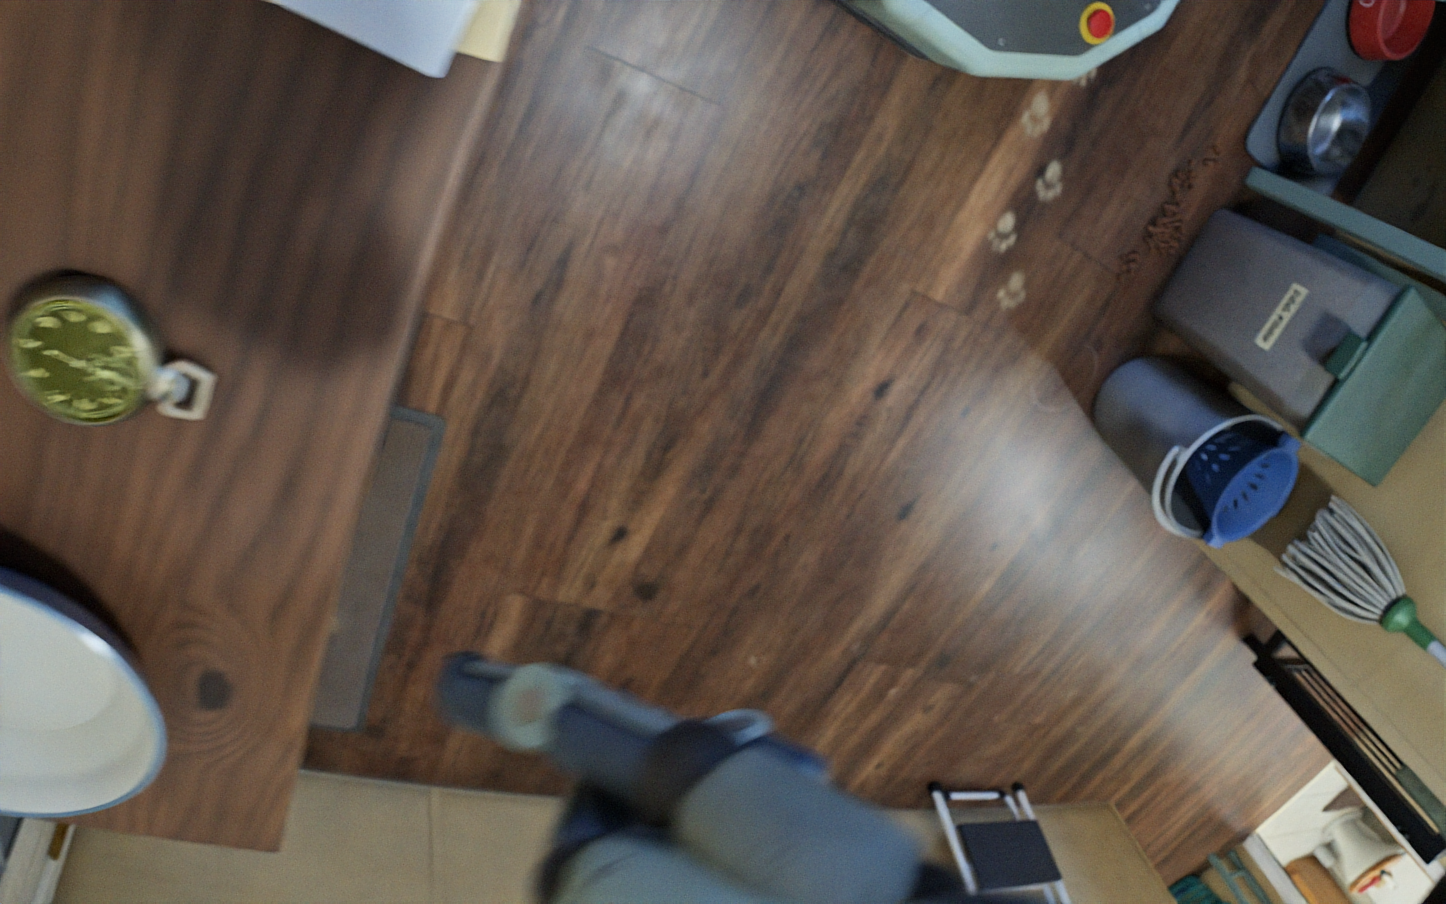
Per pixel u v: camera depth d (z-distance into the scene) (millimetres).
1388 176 1316
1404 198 1282
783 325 1220
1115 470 1618
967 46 794
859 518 1493
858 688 1805
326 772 1538
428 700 1484
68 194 200
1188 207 1282
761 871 95
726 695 1694
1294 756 3173
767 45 976
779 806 101
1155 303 1387
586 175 1017
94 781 300
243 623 303
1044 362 1396
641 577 1437
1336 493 1318
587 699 124
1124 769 2562
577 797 125
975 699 1978
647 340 1177
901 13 764
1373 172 1345
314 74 204
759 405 1292
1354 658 1218
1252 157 1254
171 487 262
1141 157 1202
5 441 233
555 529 1328
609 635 1501
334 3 190
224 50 193
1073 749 2332
